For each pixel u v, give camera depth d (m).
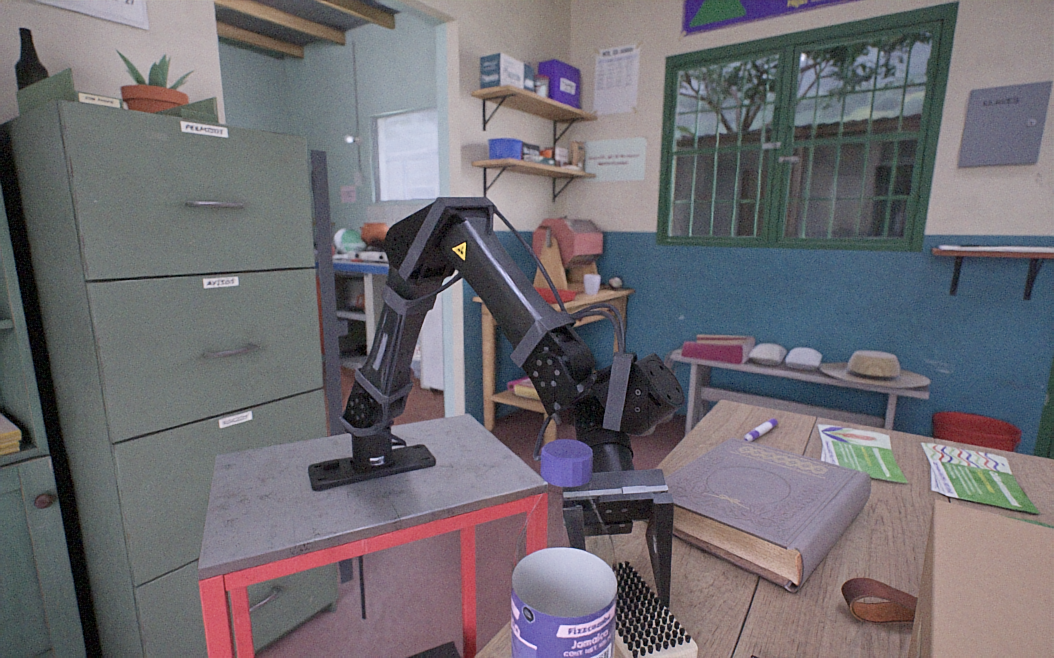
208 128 1.081
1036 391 2.202
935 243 2.323
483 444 0.926
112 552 1.130
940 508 0.408
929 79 2.252
